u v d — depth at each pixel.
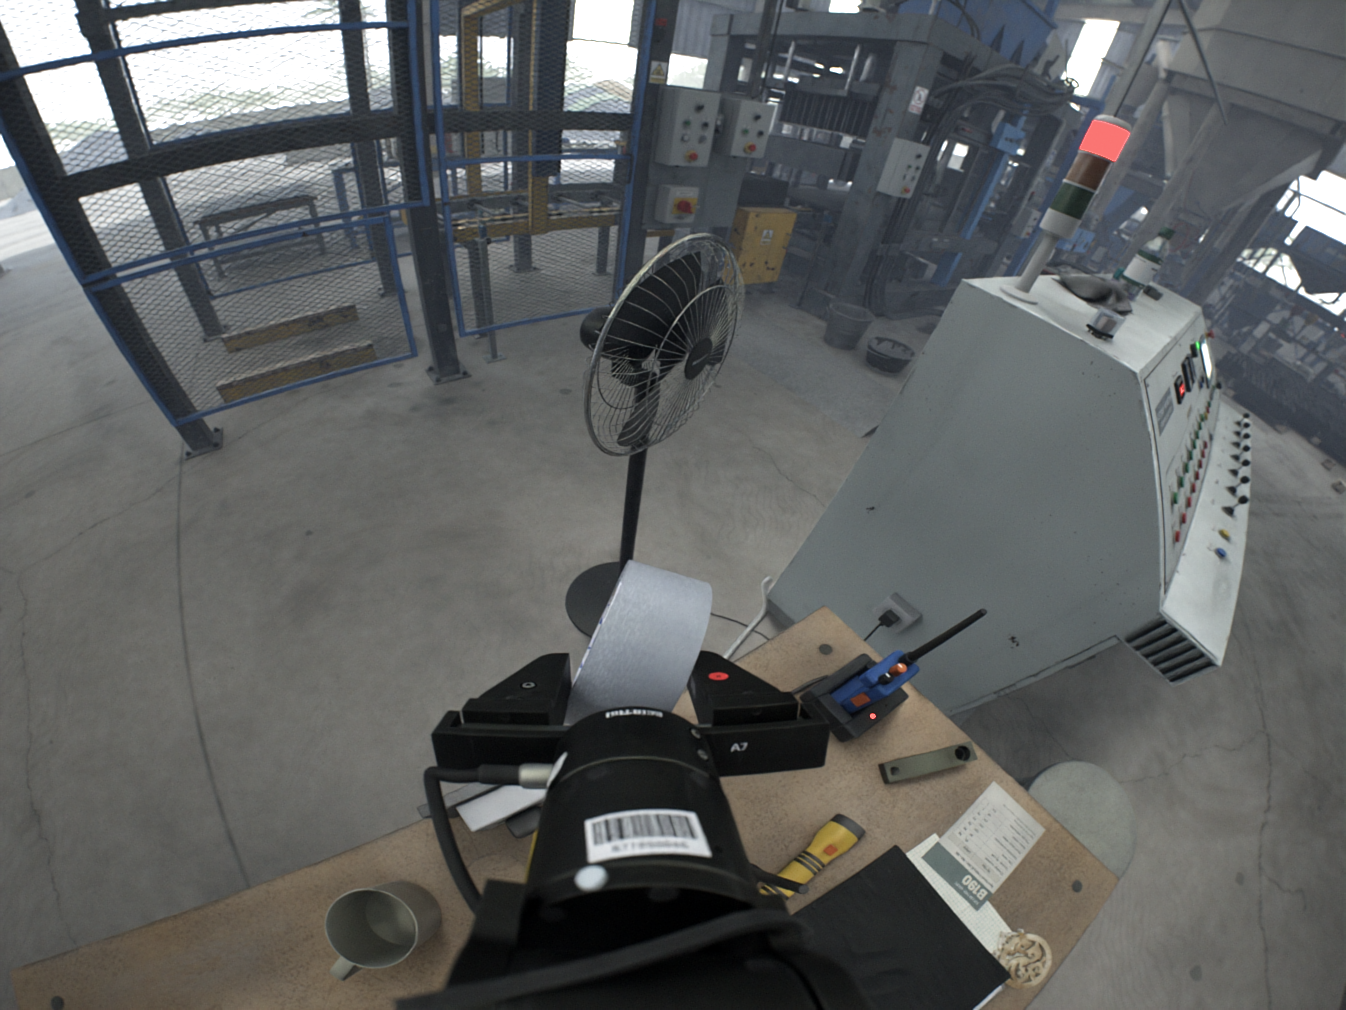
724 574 1.612
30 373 2.088
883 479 0.944
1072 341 0.547
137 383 2.069
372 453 1.846
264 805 0.909
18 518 1.342
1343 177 5.022
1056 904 0.359
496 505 1.723
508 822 0.364
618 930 0.082
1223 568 0.655
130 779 0.852
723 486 1.905
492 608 1.432
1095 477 0.599
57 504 1.432
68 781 0.787
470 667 1.288
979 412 0.716
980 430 0.729
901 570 1.005
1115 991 0.639
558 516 1.717
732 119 1.741
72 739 0.871
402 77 1.124
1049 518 0.687
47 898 0.559
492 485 1.789
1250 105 2.624
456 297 1.919
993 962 0.314
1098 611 0.662
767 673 0.576
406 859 0.375
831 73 3.063
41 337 2.439
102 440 1.729
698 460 1.998
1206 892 0.800
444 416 2.049
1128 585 0.606
